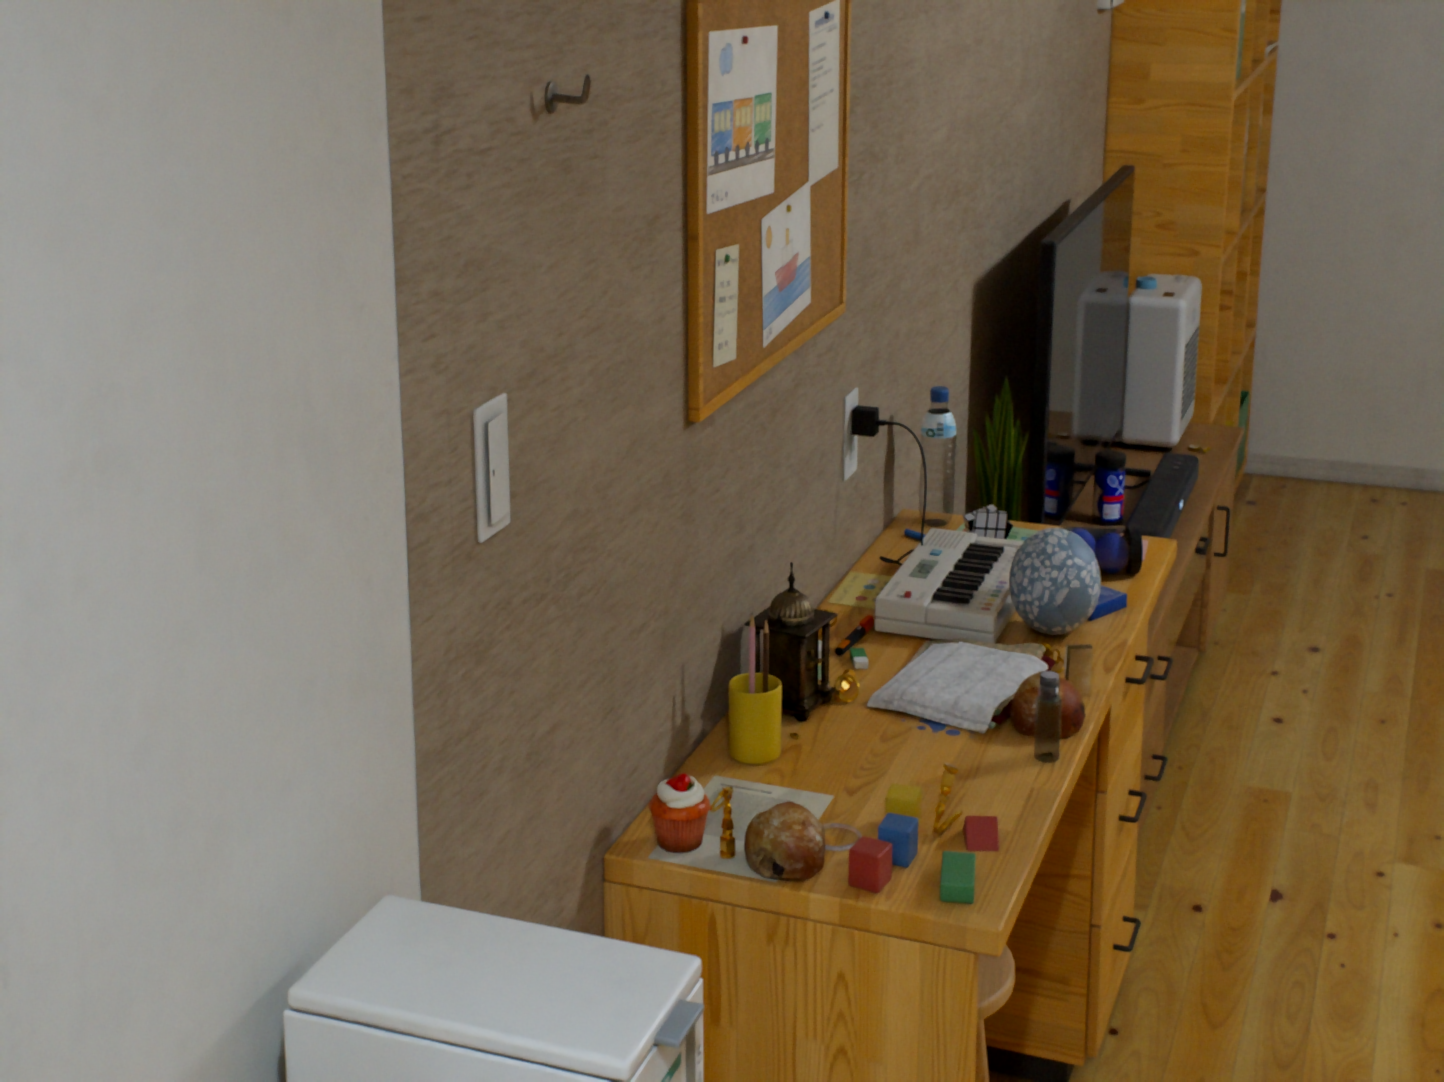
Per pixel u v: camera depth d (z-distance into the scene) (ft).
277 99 5.491
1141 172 17.745
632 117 7.799
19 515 4.649
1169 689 15.782
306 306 5.709
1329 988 12.355
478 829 7.041
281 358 5.610
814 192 9.919
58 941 4.919
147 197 4.993
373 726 6.276
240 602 5.520
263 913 5.772
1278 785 14.900
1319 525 20.316
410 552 6.399
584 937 5.845
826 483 10.698
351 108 5.852
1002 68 13.767
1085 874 10.953
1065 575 10.057
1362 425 21.433
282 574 5.707
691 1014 5.523
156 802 5.239
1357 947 12.800
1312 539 19.928
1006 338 14.684
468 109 6.523
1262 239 20.969
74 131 4.722
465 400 6.669
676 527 8.630
